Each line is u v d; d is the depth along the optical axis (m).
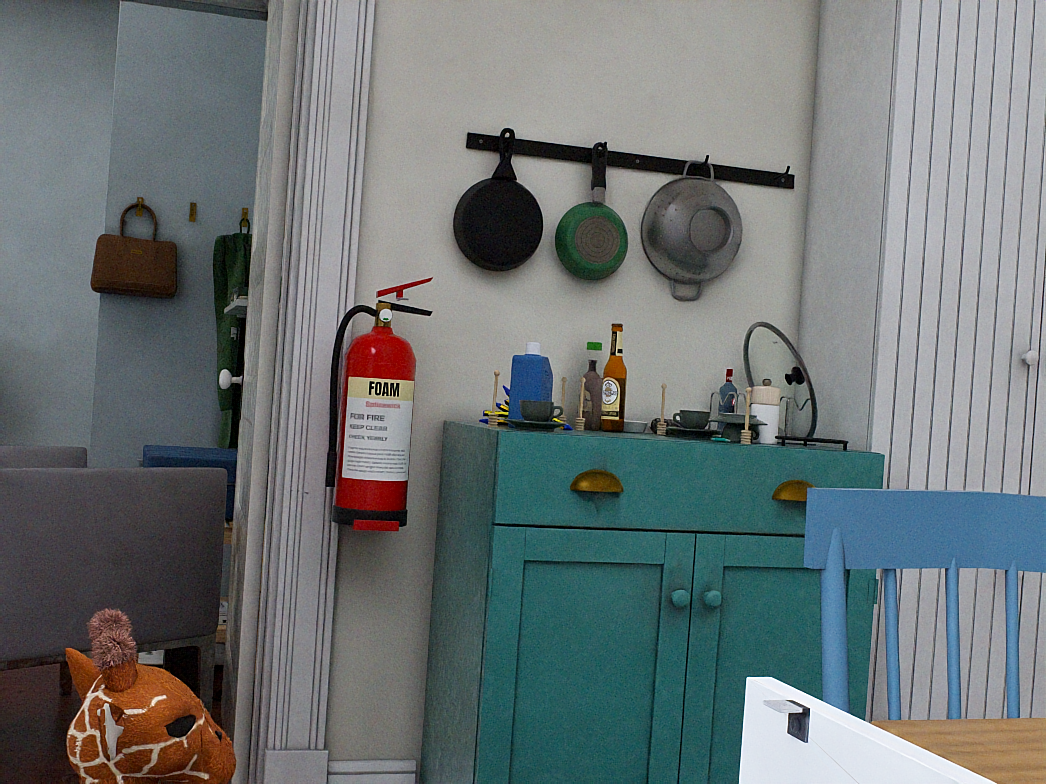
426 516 2.683
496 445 2.278
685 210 2.737
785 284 2.909
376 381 2.475
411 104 2.650
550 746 2.310
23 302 5.909
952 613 1.298
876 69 2.667
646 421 2.820
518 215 2.665
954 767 0.558
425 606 2.687
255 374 2.982
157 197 4.634
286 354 2.589
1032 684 2.730
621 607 2.342
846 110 2.775
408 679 2.681
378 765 2.655
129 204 4.606
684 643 2.372
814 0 2.912
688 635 2.379
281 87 2.698
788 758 0.670
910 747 0.587
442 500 2.649
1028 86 2.687
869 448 2.607
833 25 2.852
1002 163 2.670
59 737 3.227
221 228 4.702
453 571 2.519
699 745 2.386
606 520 2.321
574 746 2.323
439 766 2.527
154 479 3.048
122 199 4.599
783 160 2.899
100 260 4.487
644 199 2.804
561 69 2.742
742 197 2.872
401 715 2.678
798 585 2.446
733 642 2.410
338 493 2.509
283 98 2.700
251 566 2.707
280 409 2.618
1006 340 2.684
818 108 2.895
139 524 3.015
